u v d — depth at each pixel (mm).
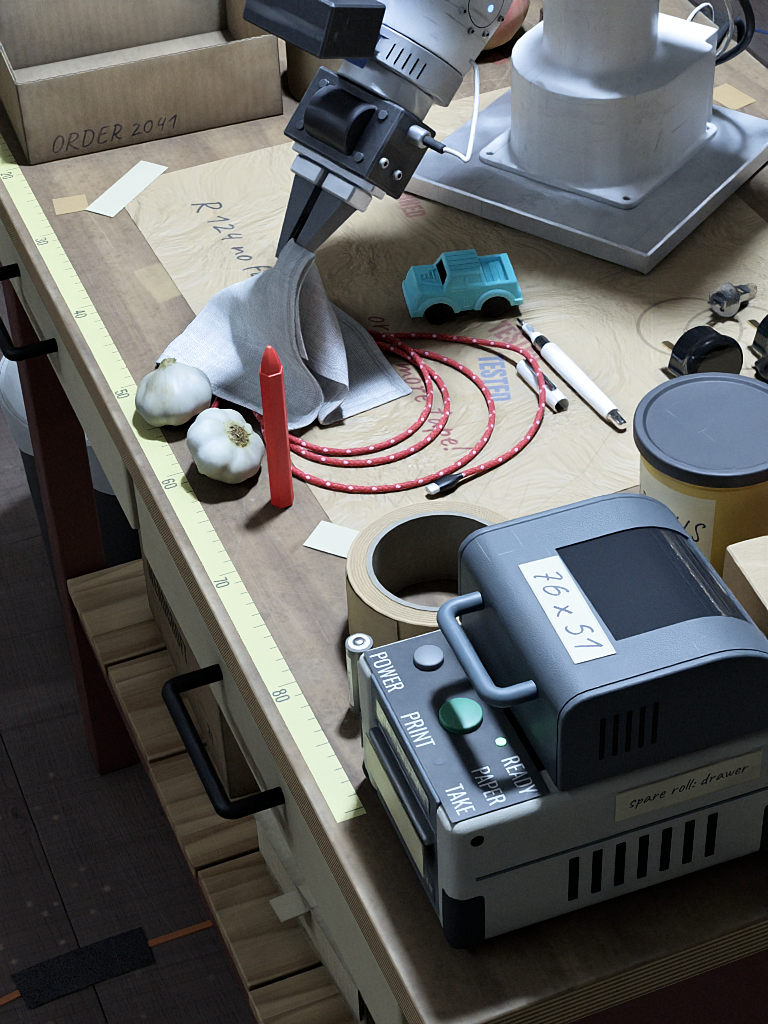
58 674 2373
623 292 1407
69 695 2347
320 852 1139
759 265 1426
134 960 2060
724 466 1132
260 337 1340
